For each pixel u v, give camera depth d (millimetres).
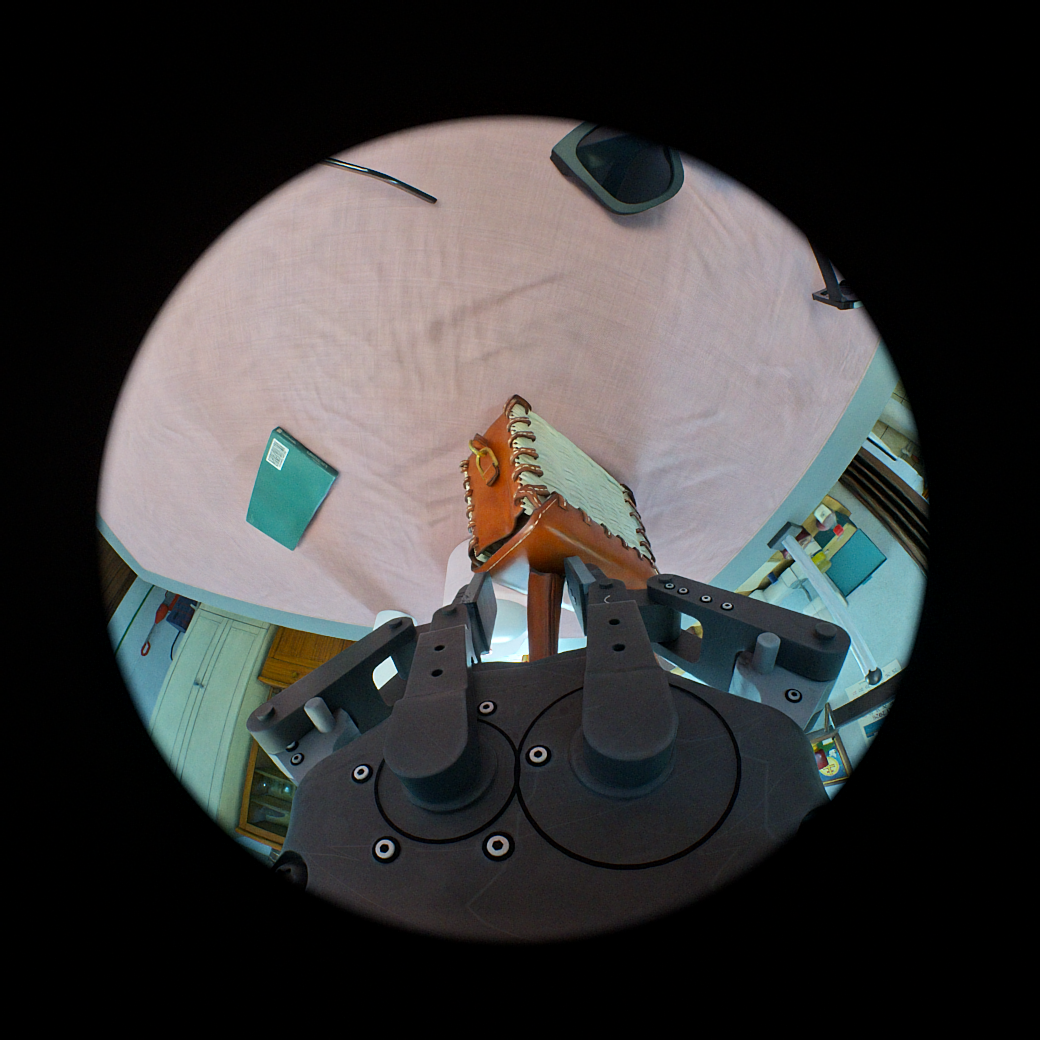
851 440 192
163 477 171
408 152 53
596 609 58
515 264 117
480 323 144
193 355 103
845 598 465
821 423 182
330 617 419
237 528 249
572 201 85
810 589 609
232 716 846
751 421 193
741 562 378
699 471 238
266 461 183
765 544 348
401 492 239
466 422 196
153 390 102
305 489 210
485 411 191
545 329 149
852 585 440
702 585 64
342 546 286
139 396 97
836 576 497
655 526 293
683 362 161
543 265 118
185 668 863
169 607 1294
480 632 93
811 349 128
